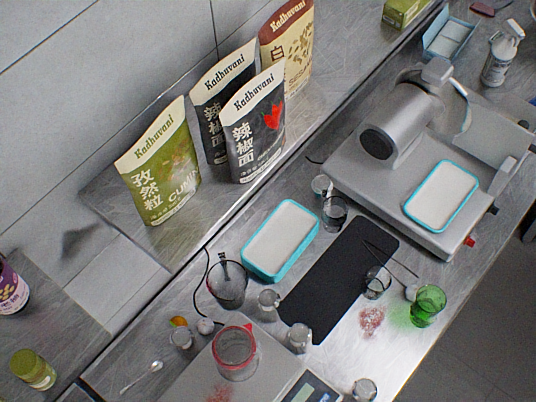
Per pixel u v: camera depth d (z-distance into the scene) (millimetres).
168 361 1763
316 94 1335
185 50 1248
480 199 1908
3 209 1081
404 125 1829
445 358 2593
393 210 1896
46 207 1174
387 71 2255
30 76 961
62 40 972
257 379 1629
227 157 1162
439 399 2509
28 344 1071
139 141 1005
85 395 1720
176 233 1174
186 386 1624
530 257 2815
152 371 1747
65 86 1035
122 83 1149
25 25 898
